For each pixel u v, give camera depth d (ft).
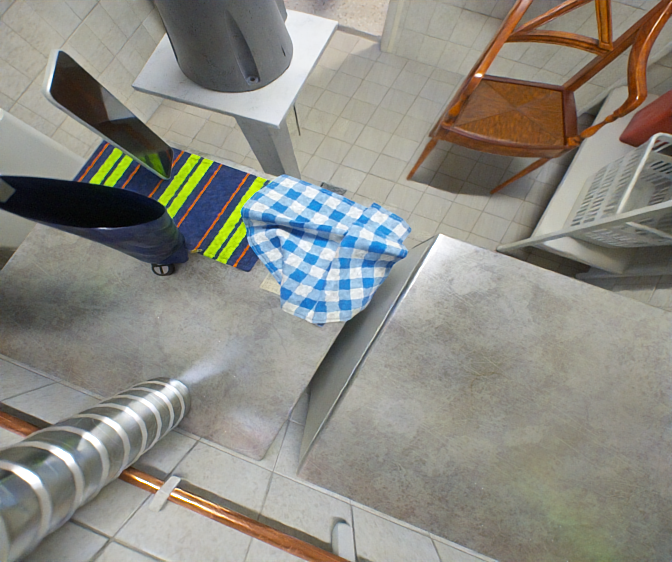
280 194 1.183
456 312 1.150
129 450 0.761
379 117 4.722
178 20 1.102
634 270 3.441
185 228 1.208
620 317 1.133
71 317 1.180
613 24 3.420
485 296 1.156
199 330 1.162
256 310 1.168
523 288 1.157
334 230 1.089
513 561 1.026
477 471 1.068
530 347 1.125
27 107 3.322
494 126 3.012
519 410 1.094
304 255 1.145
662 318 1.129
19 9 2.851
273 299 1.172
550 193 4.482
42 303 1.191
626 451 1.067
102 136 0.878
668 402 1.087
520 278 1.163
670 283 3.154
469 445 1.081
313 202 1.209
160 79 1.424
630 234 3.051
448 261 1.178
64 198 0.739
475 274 1.169
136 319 1.173
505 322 1.140
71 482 0.604
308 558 0.846
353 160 4.628
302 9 5.035
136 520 0.830
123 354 1.155
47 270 1.210
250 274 1.189
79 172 1.253
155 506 0.859
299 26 1.449
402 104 4.745
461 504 1.054
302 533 0.987
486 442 1.081
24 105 3.289
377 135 4.679
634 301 1.141
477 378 1.113
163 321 1.170
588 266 4.315
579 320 1.135
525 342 1.128
